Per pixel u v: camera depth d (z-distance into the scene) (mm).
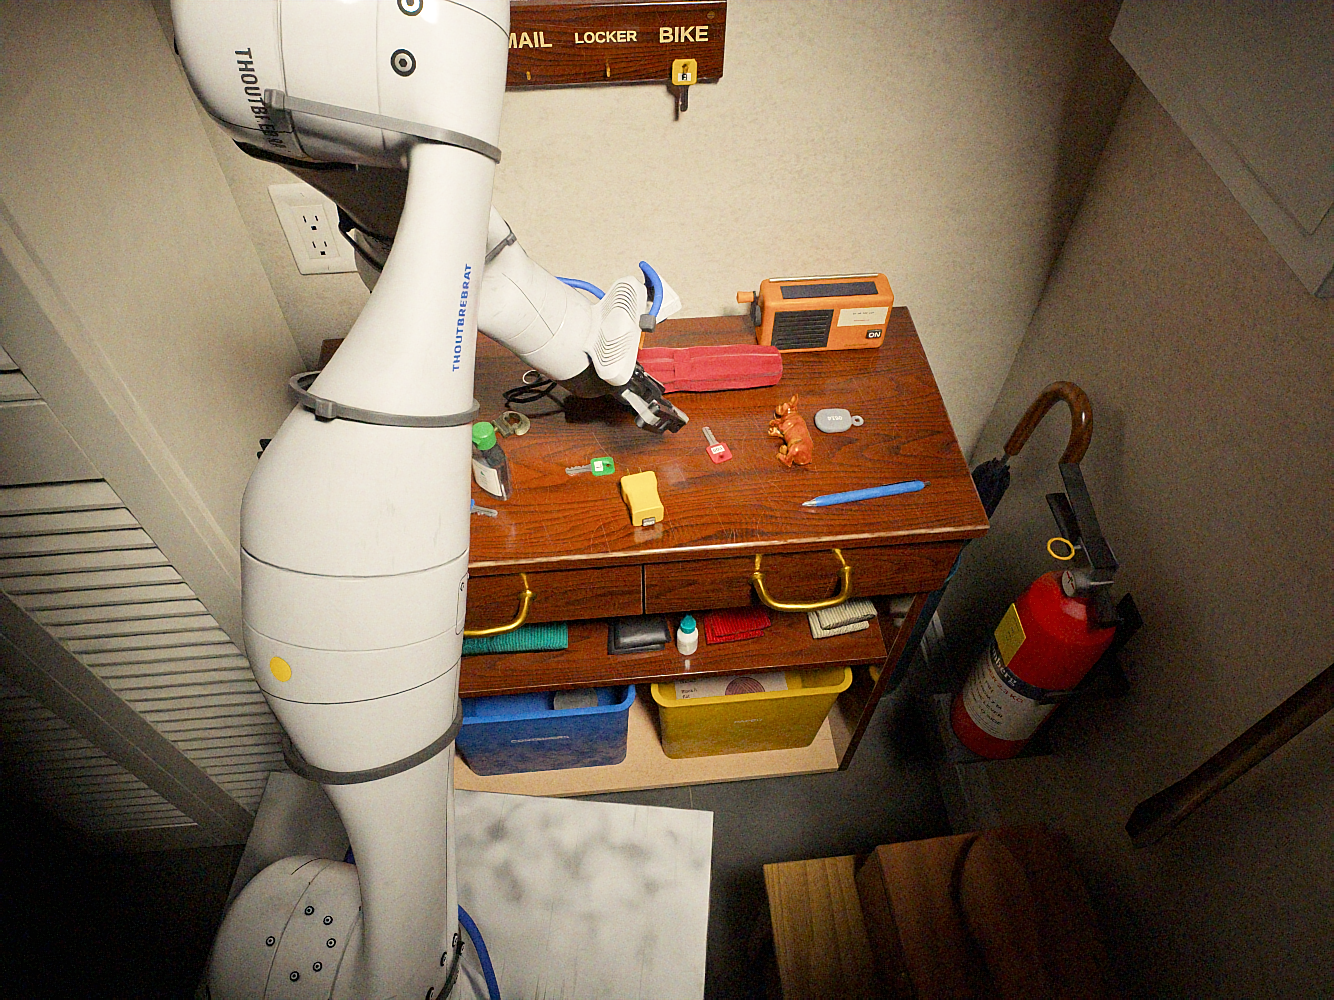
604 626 1250
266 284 1001
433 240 315
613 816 773
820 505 938
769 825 1595
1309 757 758
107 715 1068
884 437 1001
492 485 920
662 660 1220
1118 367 1007
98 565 832
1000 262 1120
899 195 1026
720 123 933
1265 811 816
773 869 1119
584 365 750
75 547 807
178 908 1495
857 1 846
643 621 1230
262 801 775
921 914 958
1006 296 1166
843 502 942
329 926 413
